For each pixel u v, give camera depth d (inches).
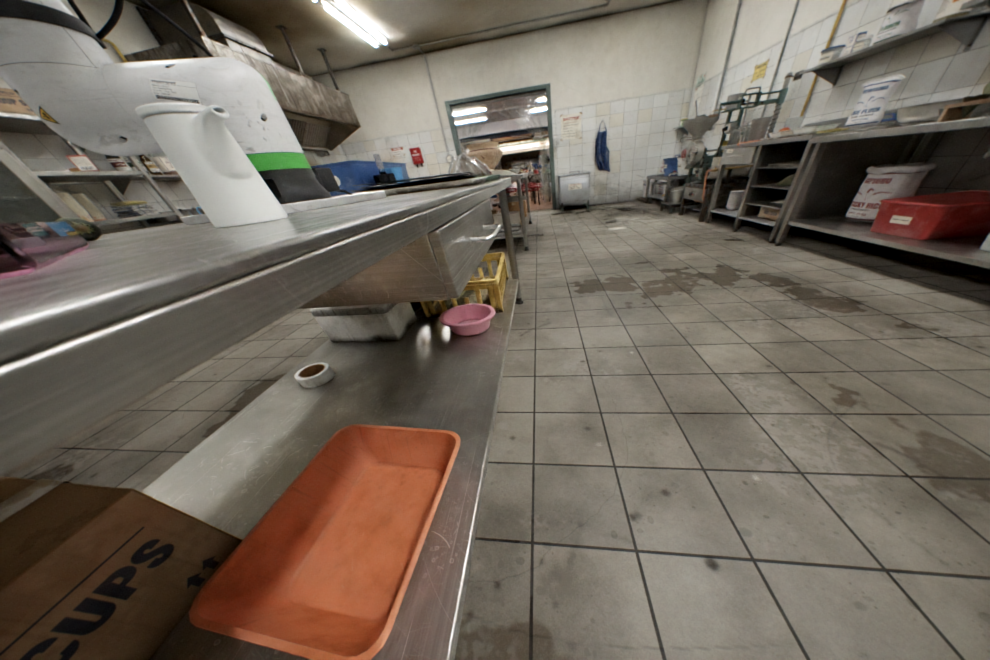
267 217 13.10
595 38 160.37
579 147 192.81
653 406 36.38
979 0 52.69
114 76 16.10
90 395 3.24
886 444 28.63
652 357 45.21
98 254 7.96
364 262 8.35
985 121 43.38
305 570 18.75
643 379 40.99
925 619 18.32
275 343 65.48
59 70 15.58
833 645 17.82
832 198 80.15
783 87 103.78
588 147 192.30
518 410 38.43
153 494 25.37
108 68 16.17
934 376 35.49
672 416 34.67
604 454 31.21
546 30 160.33
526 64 169.85
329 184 24.57
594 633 19.44
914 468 26.36
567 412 37.14
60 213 68.73
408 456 24.57
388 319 42.90
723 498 25.96
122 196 93.98
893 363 38.20
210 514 23.08
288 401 34.98
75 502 15.19
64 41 15.48
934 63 67.38
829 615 18.94
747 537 23.19
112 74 16.09
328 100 149.65
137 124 17.37
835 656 17.43
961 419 30.07
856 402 33.43
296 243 6.12
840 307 51.78
